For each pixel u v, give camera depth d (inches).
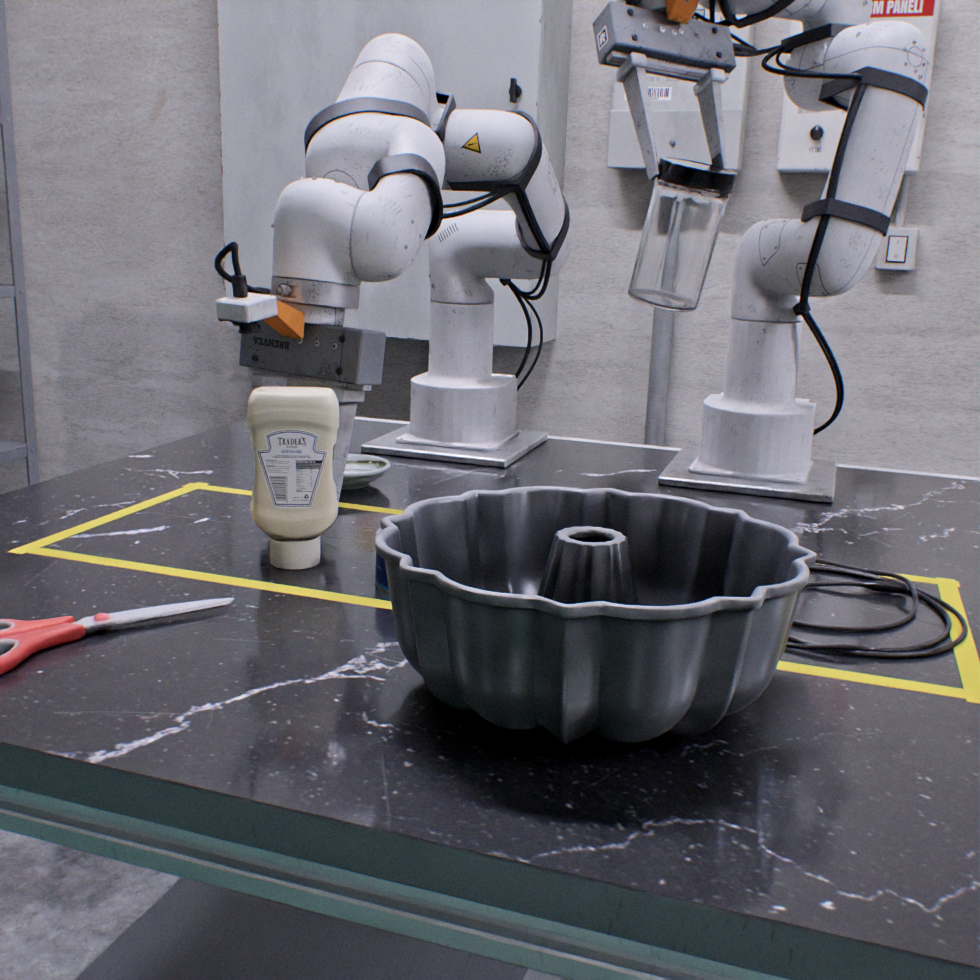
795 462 46.87
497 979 50.06
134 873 72.10
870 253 42.17
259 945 51.87
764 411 46.47
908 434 85.01
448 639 22.81
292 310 35.15
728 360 47.58
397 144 36.16
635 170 87.28
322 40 84.12
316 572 34.05
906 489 47.53
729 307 87.31
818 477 47.56
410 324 87.14
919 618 31.68
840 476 49.64
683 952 18.36
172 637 28.52
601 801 21.11
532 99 79.82
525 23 78.74
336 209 34.64
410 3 81.18
